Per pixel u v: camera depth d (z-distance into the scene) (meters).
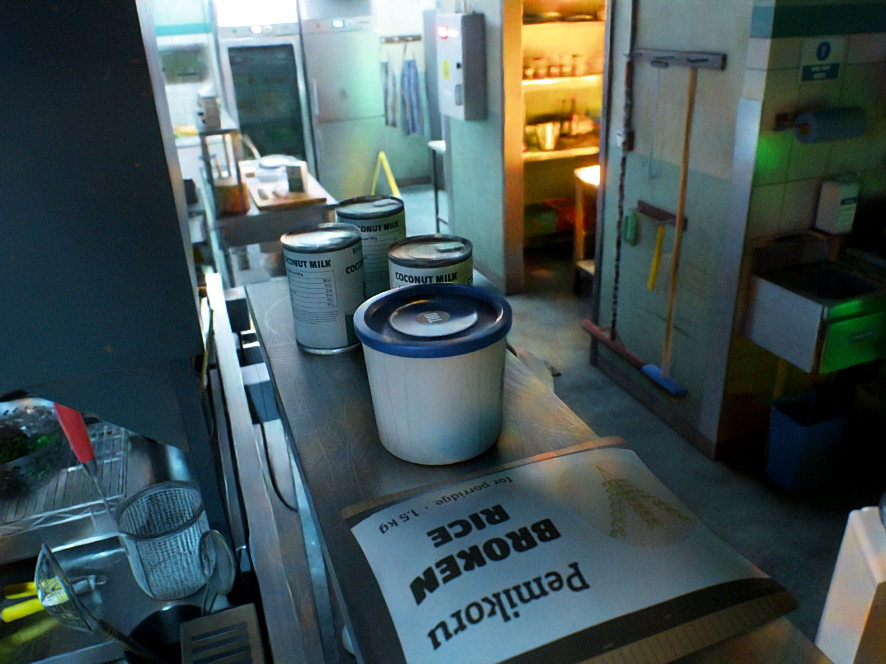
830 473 2.804
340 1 6.157
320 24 6.145
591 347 3.813
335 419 0.575
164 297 0.898
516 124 4.347
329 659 1.121
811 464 2.738
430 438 0.497
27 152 0.781
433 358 0.465
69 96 0.775
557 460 0.431
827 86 2.450
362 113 6.572
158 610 1.025
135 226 0.853
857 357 2.491
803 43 2.340
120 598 1.141
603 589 0.334
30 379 0.878
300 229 0.694
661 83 2.865
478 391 0.489
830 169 2.604
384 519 0.400
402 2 7.013
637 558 0.349
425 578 0.348
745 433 3.014
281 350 0.696
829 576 2.387
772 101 2.392
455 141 5.189
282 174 4.686
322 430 0.561
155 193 0.846
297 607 1.350
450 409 0.486
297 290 0.663
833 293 2.705
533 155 4.893
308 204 3.931
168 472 1.295
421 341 0.476
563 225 5.395
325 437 0.551
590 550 0.349
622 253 3.378
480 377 0.485
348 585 0.408
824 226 2.617
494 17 4.194
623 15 3.014
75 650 1.047
